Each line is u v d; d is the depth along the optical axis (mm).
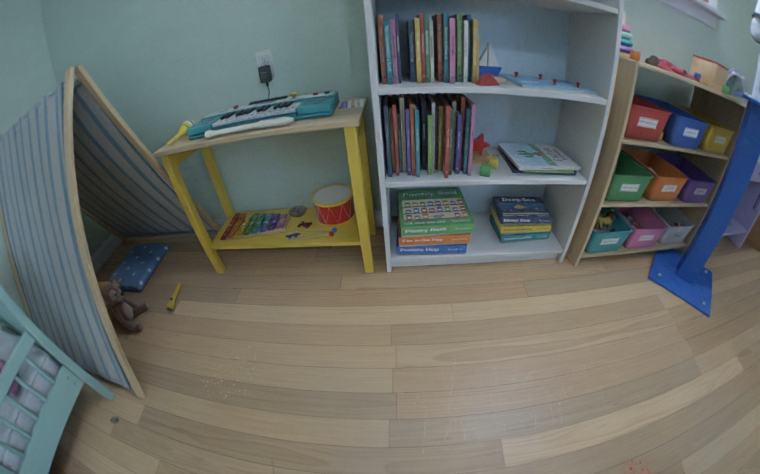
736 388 477
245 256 1303
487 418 686
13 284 654
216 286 1153
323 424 706
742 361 538
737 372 519
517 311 968
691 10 600
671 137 729
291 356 888
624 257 1110
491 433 650
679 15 649
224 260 1288
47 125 483
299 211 1264
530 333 889
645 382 651
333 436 677
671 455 434
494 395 739
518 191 1260
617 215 1080
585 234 1007
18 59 519
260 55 928
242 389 785
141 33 799
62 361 507
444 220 1065
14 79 537
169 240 1454
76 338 690
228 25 845
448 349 881
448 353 869
